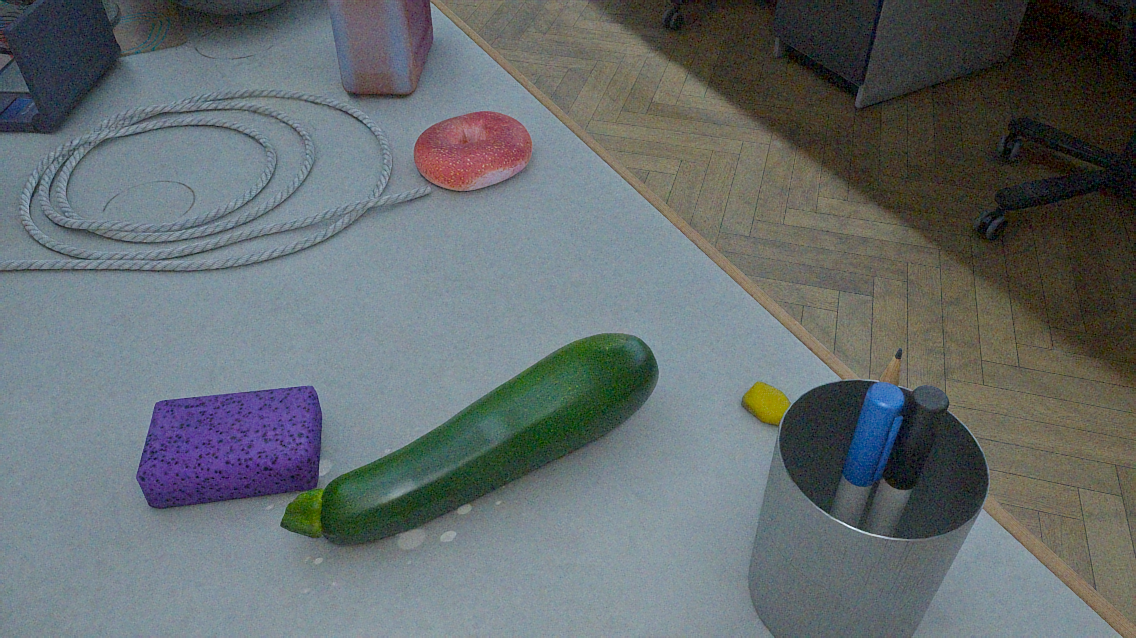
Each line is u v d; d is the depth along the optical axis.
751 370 0.519
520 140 0.667
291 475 0.441
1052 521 1.463
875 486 0.412
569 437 0.442
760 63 2.699
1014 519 0.443
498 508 0.446
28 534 0.435
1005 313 1.847
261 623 0.400
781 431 0.366
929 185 2.203
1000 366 1.732
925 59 2.500
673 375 0.516
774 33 2.660
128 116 0.723
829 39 2.468
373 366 0.521
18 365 0.522
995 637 0.395
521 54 2.743
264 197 0.651
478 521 0.441
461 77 0.792
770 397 0.488
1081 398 1.668
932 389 0.317
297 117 0.739
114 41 0.801
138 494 0.453
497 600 0.408
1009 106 2.501
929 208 2.130
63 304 0.562
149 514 0.444
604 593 0.411
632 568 0.421
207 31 0.863
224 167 0.682
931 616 0.403
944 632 0.397
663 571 0.420
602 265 0.592
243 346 0.534
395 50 0.730
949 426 0.364
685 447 0.476
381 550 0.428
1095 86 2.590
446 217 0.633
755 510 0.446
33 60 0.687
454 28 0.869
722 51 2.759
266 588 0.413
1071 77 2.632
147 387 0.509
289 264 0.593
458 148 0.650
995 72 2.655
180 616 0.402
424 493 0.416
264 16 0.889
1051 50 2.766
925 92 2.562
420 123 0.732
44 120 0.711
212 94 0.755
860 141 2.359
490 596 0.410
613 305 0.562
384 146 0.693
